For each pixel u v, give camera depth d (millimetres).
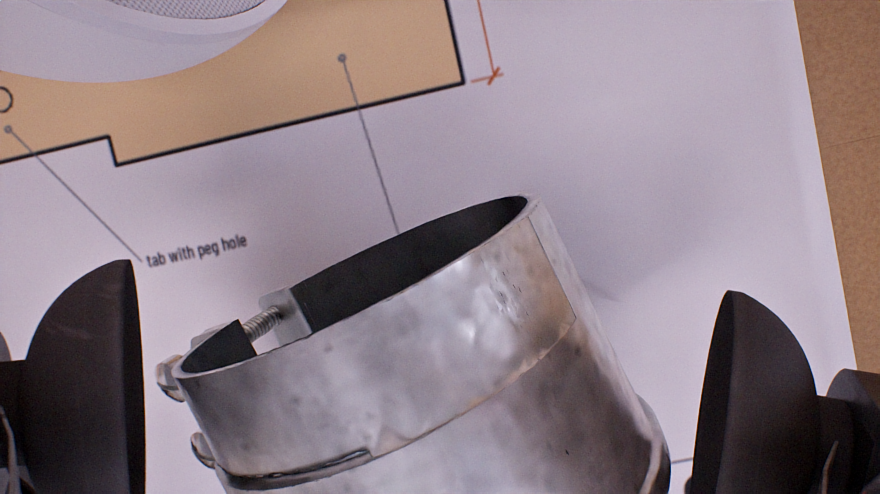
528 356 83
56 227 156
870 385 79
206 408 85
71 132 153
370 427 77
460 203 149
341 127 149
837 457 79
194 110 151
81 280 80
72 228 155
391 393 76
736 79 143
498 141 148
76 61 98
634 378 151
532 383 82
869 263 145
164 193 153
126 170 153
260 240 153
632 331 150
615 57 144
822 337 147
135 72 108
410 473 77
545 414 82
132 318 102
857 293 146
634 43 144
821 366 148
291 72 148
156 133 152
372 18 146
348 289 141
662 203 147
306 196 151
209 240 154
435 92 147
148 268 155
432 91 147
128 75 109
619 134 146
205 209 153
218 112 150
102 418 69
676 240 147
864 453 77
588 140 146
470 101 147
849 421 81
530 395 82
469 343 79
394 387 76
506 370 81
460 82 147
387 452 77
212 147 151
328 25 147
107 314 73
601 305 150
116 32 93
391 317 76
